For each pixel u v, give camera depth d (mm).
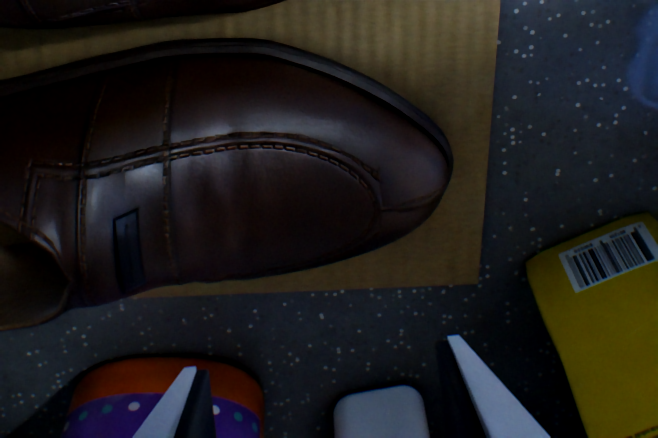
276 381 392
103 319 372
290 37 317
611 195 357
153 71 302
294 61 309
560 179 353
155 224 279
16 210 260
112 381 365
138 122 282
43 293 295
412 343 386
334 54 321
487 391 107
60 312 269
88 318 371
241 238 299
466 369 115
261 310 374
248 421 358
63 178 266
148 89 292
